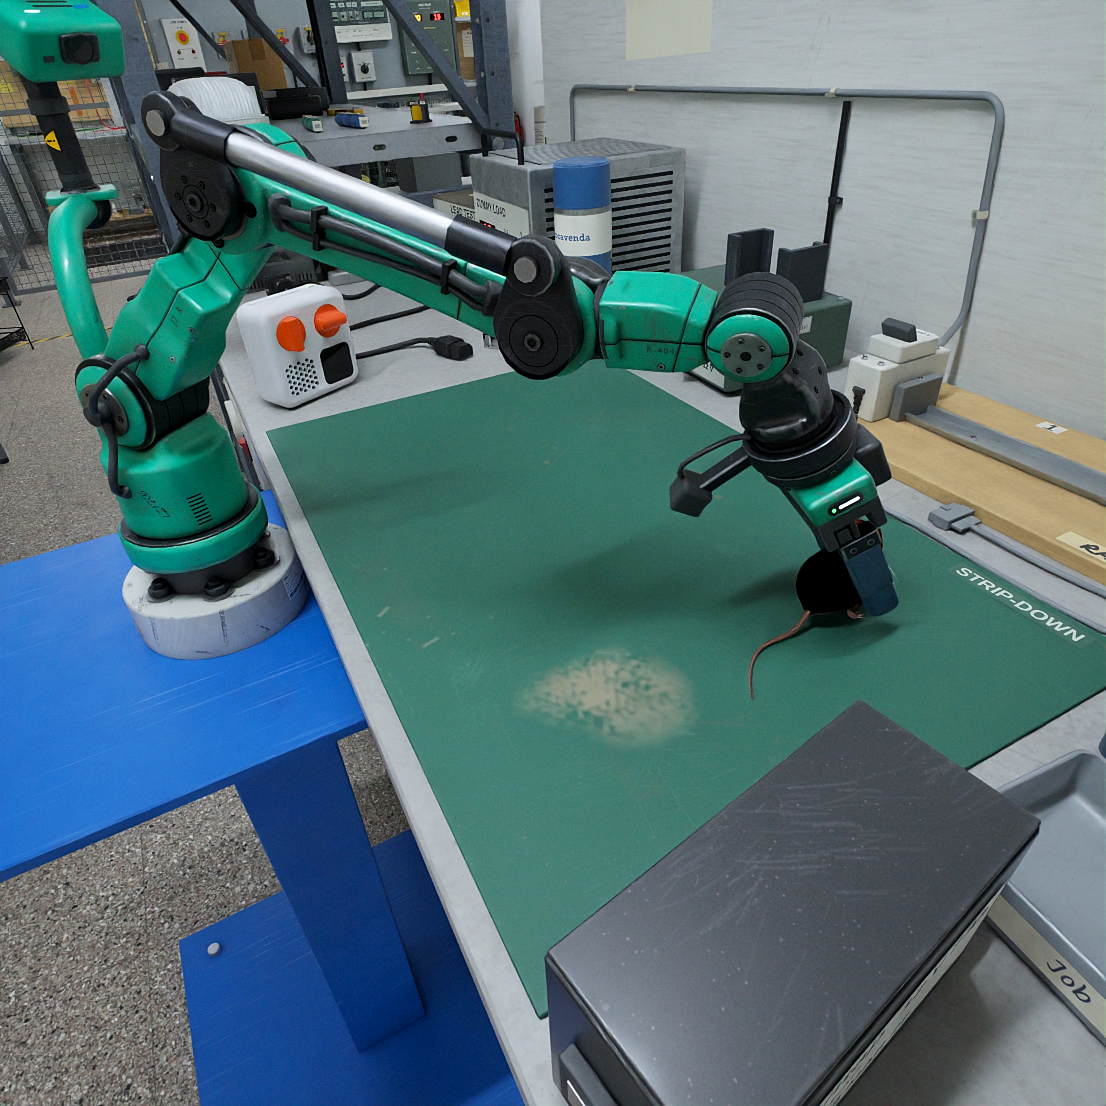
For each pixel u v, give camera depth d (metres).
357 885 0.856
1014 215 0.638
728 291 0.355
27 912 1.248
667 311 0.350
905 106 0.696
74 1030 1.089
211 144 0.352
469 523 0.577
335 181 0.342
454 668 0.443
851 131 0.756
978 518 0.541
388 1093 0.987
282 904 1.218
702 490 0.414
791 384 0.355
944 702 0.398
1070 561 0.489
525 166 0.876
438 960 1.128
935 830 0.232
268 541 0.661
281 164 0.346
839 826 0.234
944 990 0.283
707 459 0.640
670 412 0.724
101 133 5.801
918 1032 0.272
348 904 0.864
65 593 0.693
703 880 0.221
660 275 0.366
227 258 0.461
